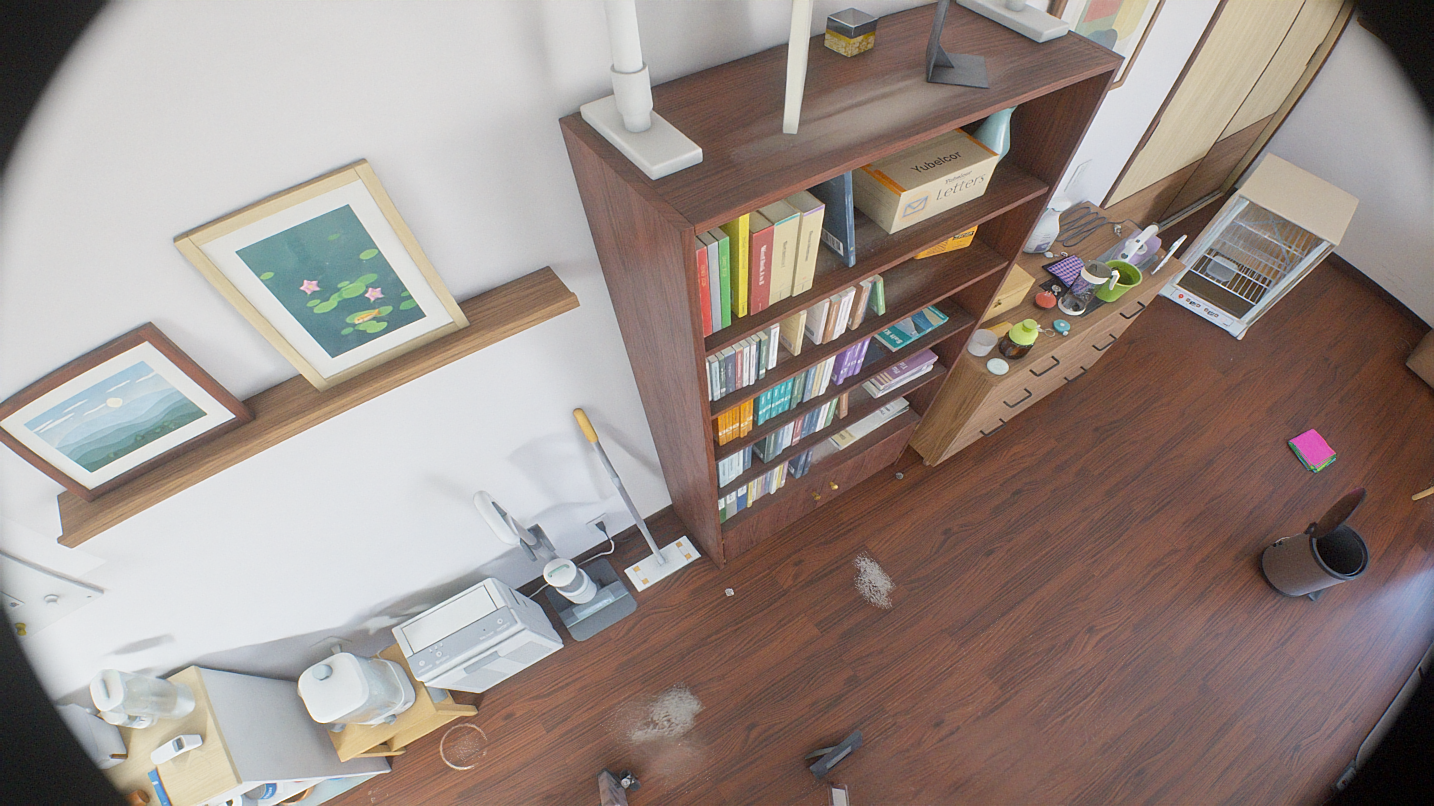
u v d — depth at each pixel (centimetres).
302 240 76.0
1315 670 198.0
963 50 93.1
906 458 249.3
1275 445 249.3
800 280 100.4
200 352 81.2
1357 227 288.5
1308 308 291.2
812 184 77.1
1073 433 254.4
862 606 217.9
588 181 88.5
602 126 79.1
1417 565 216.2
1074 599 217.3
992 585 221.0
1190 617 211.8
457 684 178.6
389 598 170.4
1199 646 206.0
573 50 78.1
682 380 109.9
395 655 176.6
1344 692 192.3
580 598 199.1
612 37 66.6
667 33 83.3
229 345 83.2
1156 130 208.4
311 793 181.9
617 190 80.4
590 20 75.9
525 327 99.6
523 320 98.1
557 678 205.6
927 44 94.0
